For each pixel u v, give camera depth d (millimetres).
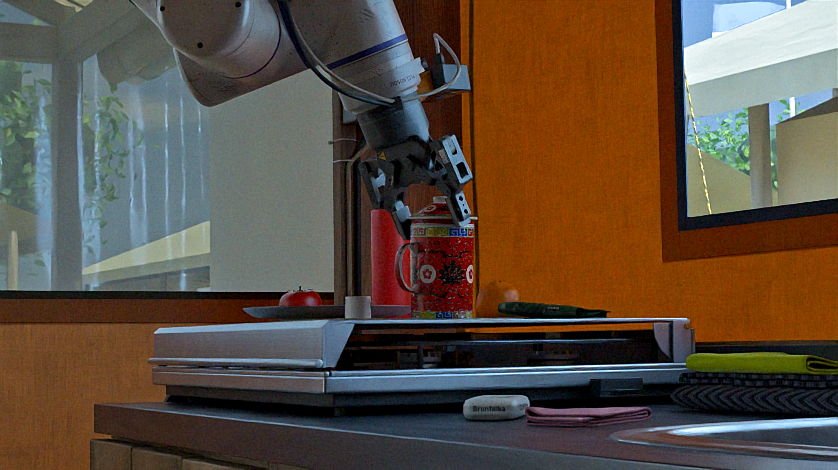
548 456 1056
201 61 1557
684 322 1807
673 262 2062
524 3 2427
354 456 1334
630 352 1919
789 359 1477
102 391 2400
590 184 2241
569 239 2290
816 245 1813
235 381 1805
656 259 2096
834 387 1434
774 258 1880
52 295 2366
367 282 2327
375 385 1606
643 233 2124
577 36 2284
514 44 2449
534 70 2402
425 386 1634
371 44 1661
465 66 1781
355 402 1607
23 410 2328
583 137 2264
